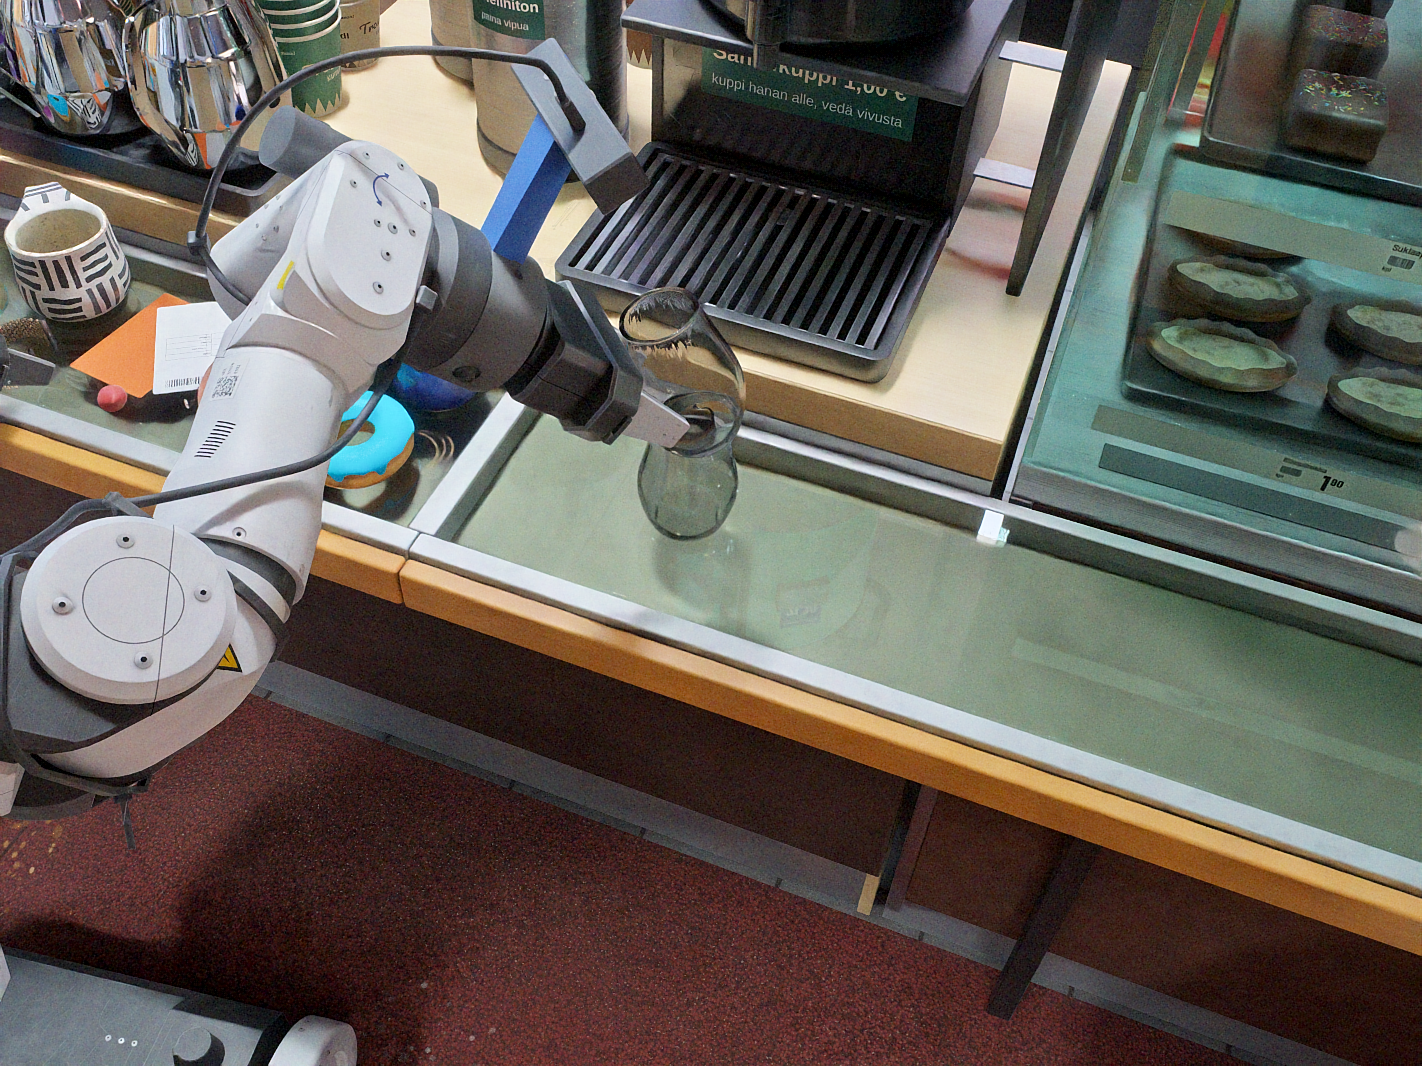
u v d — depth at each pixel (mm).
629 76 1405
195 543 538
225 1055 1415
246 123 663
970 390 1100
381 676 1763
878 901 1789
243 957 1705
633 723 1612
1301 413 1122
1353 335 1174
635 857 1819
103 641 505
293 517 599
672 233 1213
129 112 1228
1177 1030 1689
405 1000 1676
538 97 725
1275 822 911
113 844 1802
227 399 616
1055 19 3099
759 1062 1642
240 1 1133
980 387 1103
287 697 1968
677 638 995
